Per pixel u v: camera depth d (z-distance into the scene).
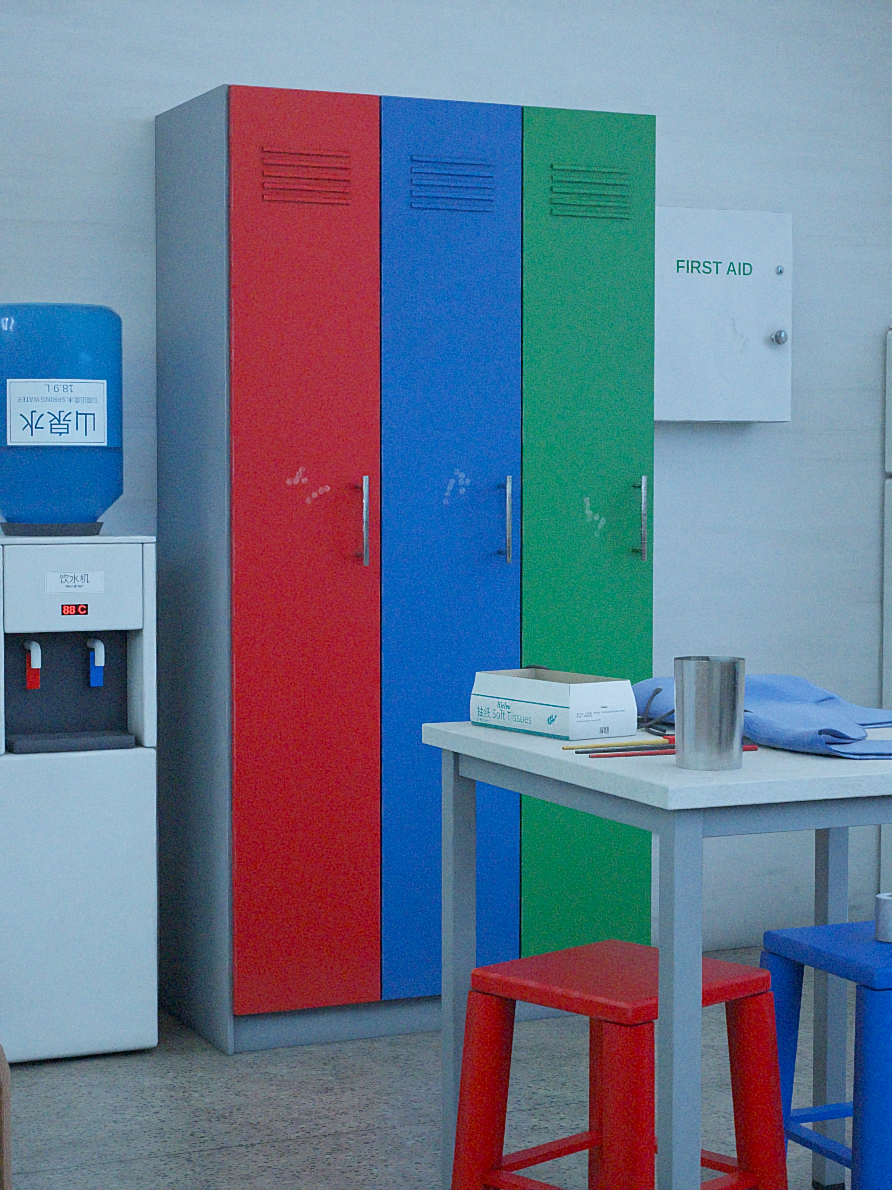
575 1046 4.384
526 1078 4.154
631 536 4.582
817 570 5.309
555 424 4.500
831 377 5.299
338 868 4.358
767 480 5.242
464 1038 3.000
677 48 5.090
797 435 5.269
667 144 5.092
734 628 5.226
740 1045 2.982
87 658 4.332
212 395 4.306
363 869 4.380
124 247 4.598
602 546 4.556
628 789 2.691
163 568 4.612
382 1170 3.609
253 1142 3.759
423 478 4.390
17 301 4.515
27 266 4.520
